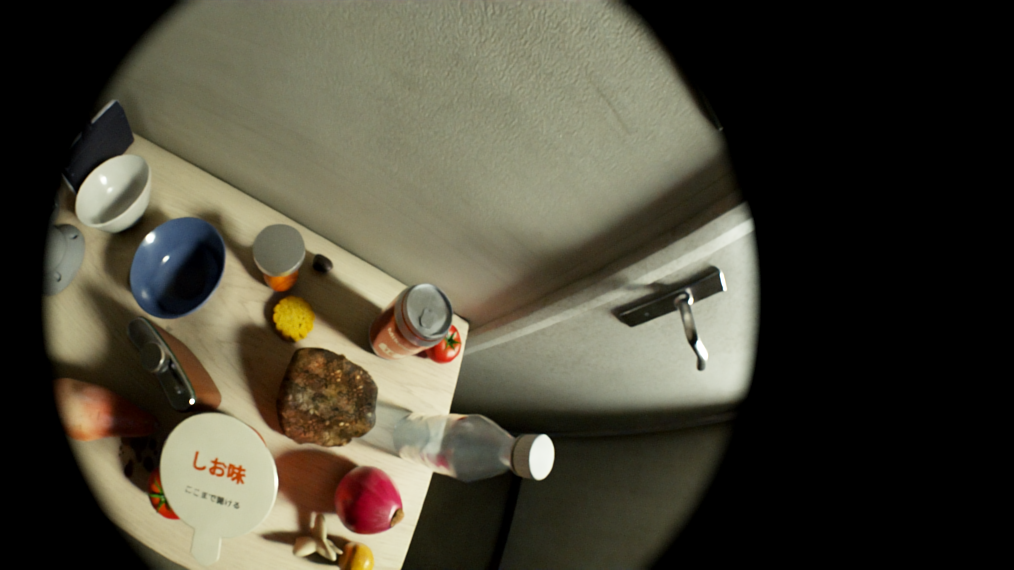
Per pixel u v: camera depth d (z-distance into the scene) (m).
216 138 0.261
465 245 0.296
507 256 0.285
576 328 0.346
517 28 0.109
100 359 0.180
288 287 0.303
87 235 0.202
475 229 0.271
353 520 0.203
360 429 0.267
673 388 0.372
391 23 0.130
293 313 0.301
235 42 0.152
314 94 0.193
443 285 0.375
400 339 0.262
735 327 0.188
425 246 0.321
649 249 0.184
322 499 0.248
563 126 0.151
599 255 0.229
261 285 0.307
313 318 0.316
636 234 0.188
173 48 0.153
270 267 0.242
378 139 0.219
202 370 0.223
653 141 0.121
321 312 0.331
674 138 0.110
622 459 0.701
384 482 0.232
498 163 0.200
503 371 0.570
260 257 0.241
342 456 0.278
